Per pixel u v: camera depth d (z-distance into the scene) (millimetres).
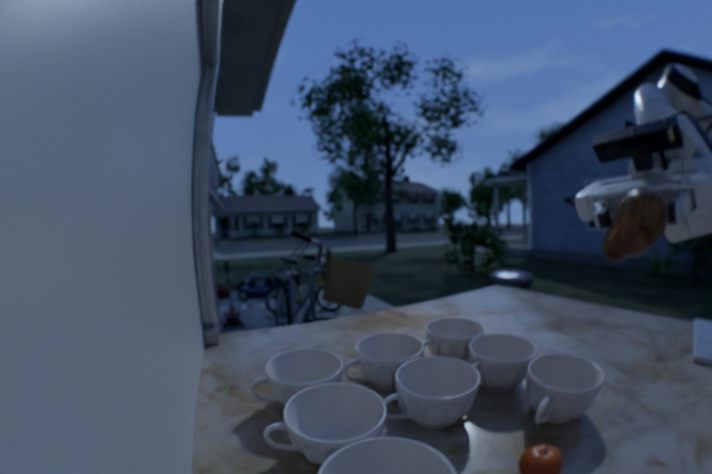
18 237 57
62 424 61
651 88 317
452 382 392
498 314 784
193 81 481
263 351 599
